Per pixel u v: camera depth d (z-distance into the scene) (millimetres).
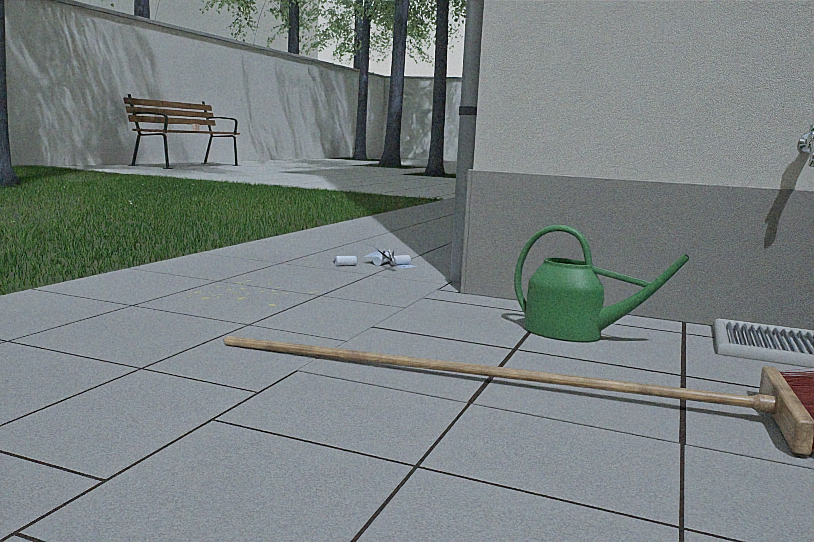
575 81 2111
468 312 2096
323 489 1024
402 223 4122
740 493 1071
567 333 1834
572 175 2161
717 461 1176
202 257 2775
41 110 7414
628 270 2132
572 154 2151
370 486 1039
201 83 9755
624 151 2093
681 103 2013
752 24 1914
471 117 2403
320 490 1021
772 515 1012
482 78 2215
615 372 1608
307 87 12440
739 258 2011
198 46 9611
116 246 2954
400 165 11208
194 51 9546
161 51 8962
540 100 2159
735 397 1352
